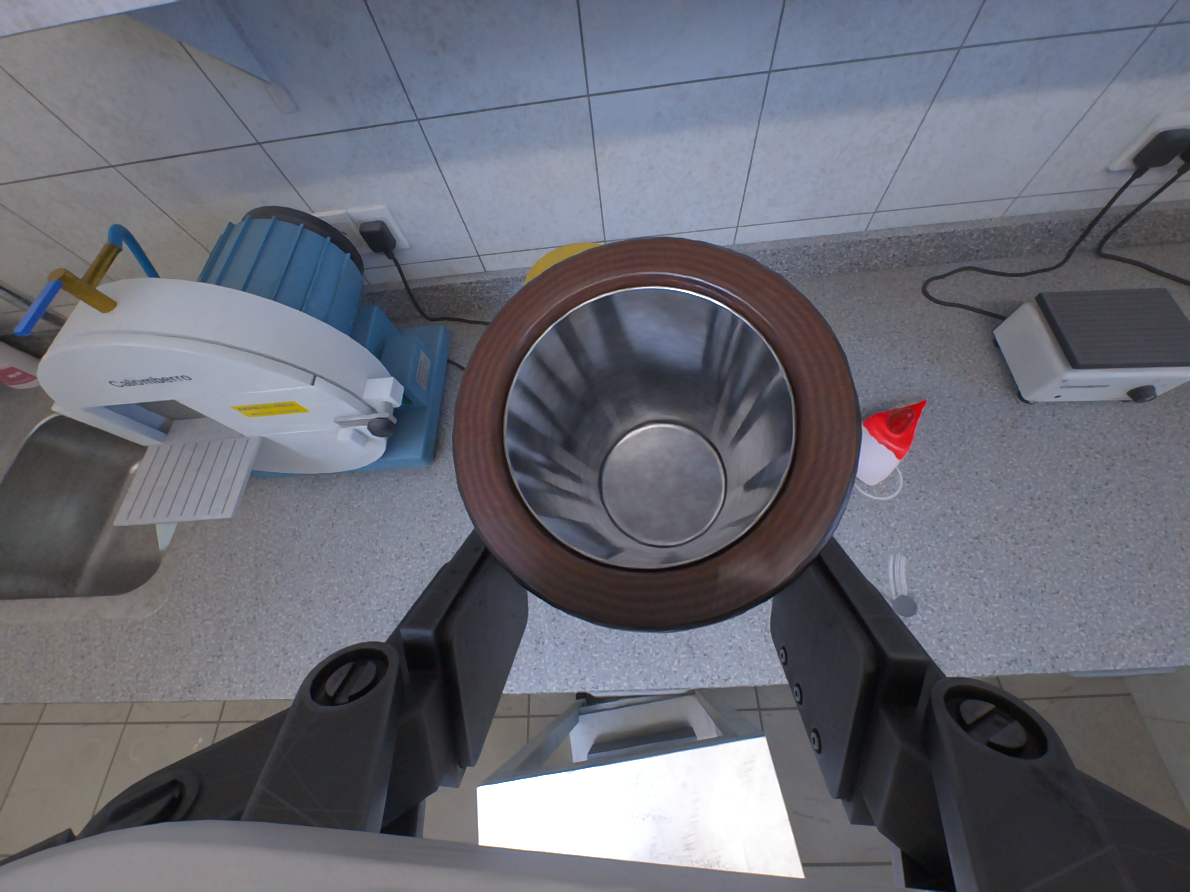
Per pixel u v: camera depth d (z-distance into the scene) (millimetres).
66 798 1270
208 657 544
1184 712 1008
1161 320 509
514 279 693
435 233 634
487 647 78
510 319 86
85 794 1270
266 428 469
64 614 587
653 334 105
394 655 60
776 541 68
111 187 549
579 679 491
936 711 51
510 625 91
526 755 632
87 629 576
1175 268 649
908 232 644
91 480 823
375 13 409
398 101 477
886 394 607
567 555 73
